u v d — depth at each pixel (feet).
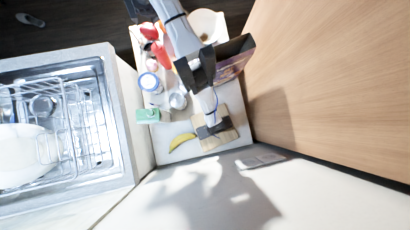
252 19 1.701
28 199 1.490
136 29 2.240
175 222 0.839
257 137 2.372
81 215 1.135
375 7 0.624
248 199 0.908
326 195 0.787
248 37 1.445
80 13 4.590
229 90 2.282
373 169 0.768
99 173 1.555
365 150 0.787
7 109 1.991
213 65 0.942
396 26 0.575
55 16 4.533
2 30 4.404
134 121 1.893
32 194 1.499
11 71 1.550
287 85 1.325
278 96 1.509
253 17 1.668
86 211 1.188
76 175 1.168
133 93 2.047
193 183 1.353
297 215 0.691
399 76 0.597
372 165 0.769
